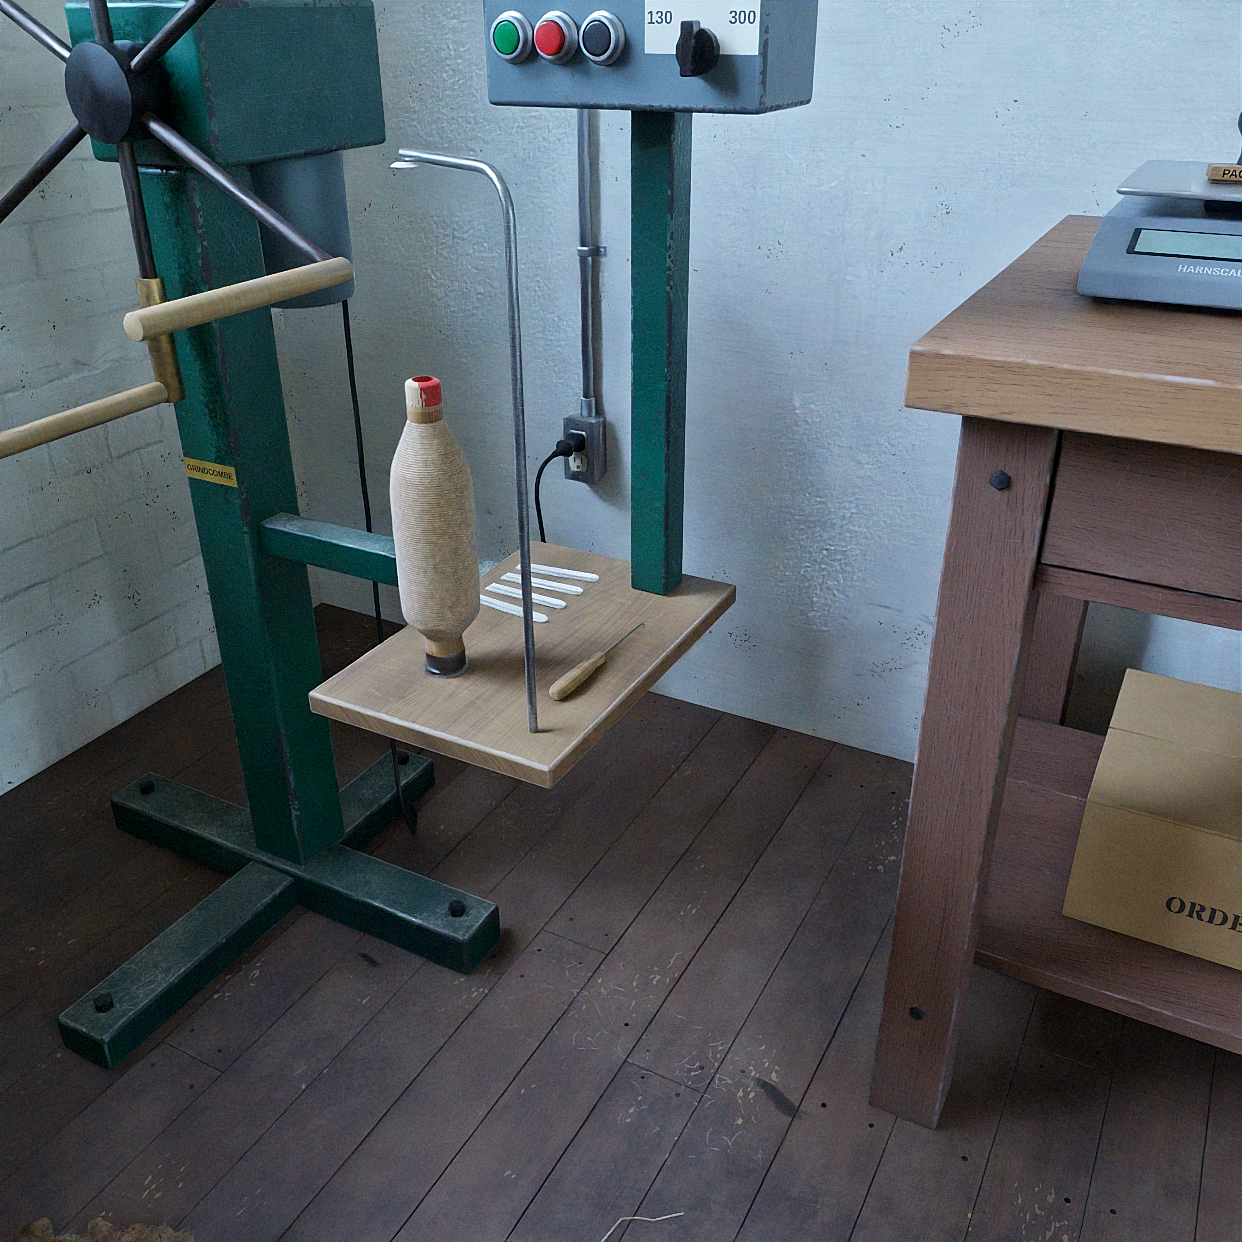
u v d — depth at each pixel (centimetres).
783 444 177.3
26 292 169.2
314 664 151.4
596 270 180.3
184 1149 126.7
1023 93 142.6
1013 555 96.6
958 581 99.8
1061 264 116.4
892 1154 125.5
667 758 191.4
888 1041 125.4
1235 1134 127.3
